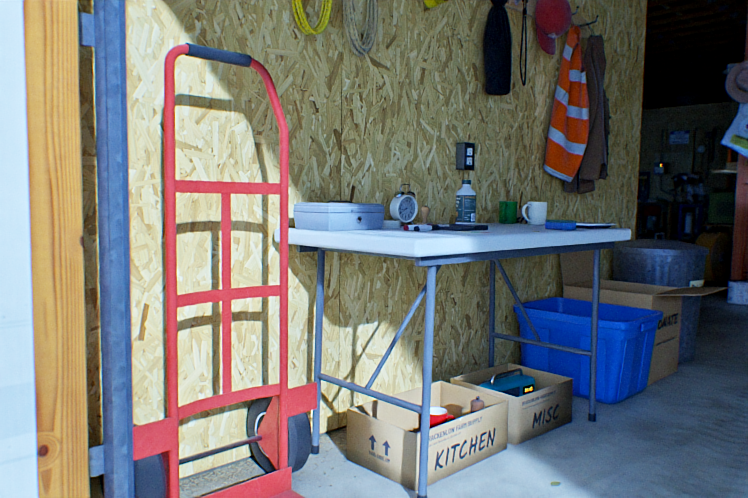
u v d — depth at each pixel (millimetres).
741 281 5294
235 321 1927
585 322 2601
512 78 2859
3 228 1032
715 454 2097
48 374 1096
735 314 4785
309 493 1776
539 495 1785
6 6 1012
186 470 1846
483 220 2781
